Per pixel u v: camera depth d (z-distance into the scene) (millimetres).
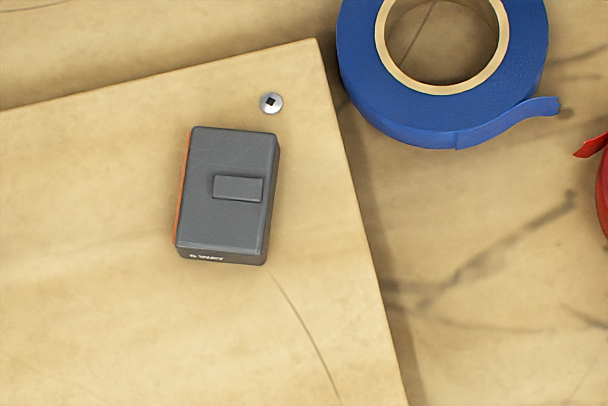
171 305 512
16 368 510
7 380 509
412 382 518
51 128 531
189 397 504
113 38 558
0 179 528
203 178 506
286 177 521
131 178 525
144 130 529
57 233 521
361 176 538
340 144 523
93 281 516
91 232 521
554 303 522
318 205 518
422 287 527
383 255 530
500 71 525
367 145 541
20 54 559
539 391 515
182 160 525
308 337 506
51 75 556
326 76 531
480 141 536
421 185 536
